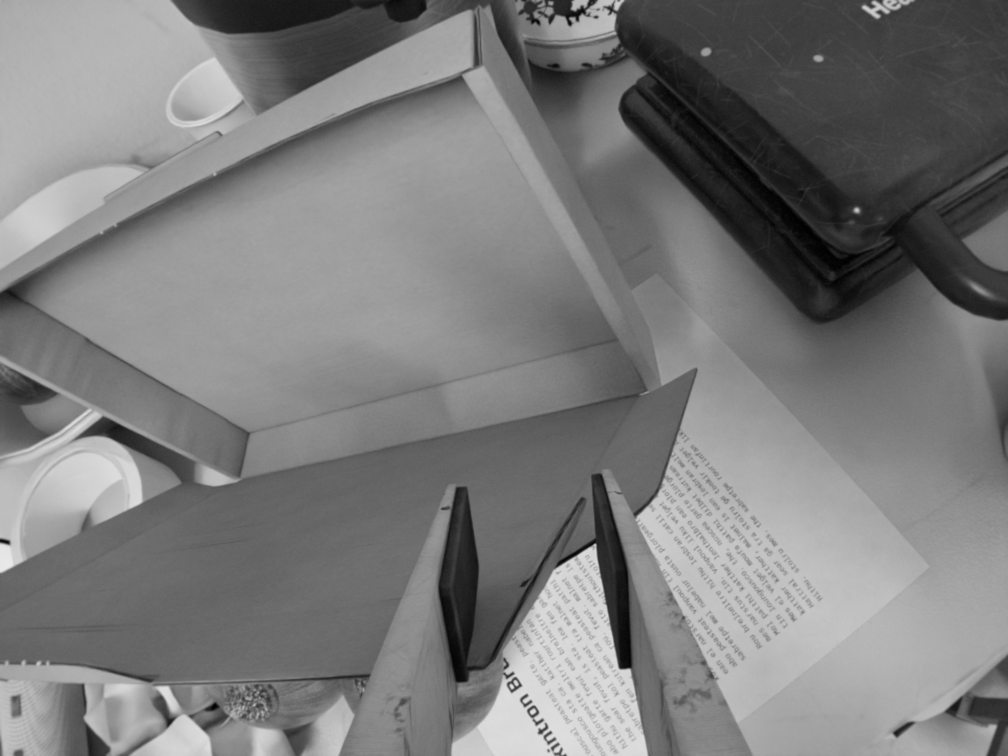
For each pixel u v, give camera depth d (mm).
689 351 365
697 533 326
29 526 361
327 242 236
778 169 286
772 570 311
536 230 231
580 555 334
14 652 174
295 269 249
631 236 403
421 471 252
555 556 105
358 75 167
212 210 221
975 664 274
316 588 160
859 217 262
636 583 86
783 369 350
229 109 415
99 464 385
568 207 188
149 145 504
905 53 284
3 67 397
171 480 387
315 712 289
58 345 275
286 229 230
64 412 439
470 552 118
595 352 292
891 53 286
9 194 471
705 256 387
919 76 277
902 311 348
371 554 173
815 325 356
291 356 303
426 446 297
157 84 468
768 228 340
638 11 332
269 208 221
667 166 387
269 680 115
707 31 313
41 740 309
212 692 281
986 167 266
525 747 302
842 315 327
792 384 346
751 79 295
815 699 284
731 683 295
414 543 171
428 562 97
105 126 472
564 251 240
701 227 396
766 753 280
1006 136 261
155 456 412
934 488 309
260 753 308
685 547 324
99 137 476
